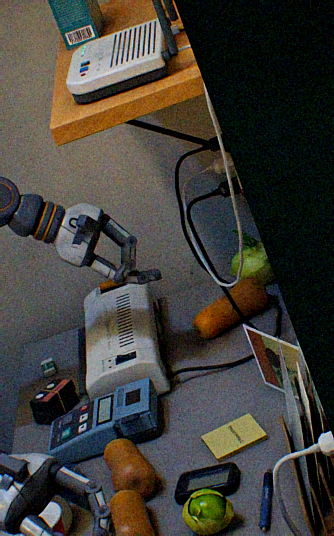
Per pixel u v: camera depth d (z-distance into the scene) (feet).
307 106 1.721
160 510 6.155
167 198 8.023
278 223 1.773
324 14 1.681
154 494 6.288
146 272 6.935
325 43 1.694
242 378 6.978
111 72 5.741
